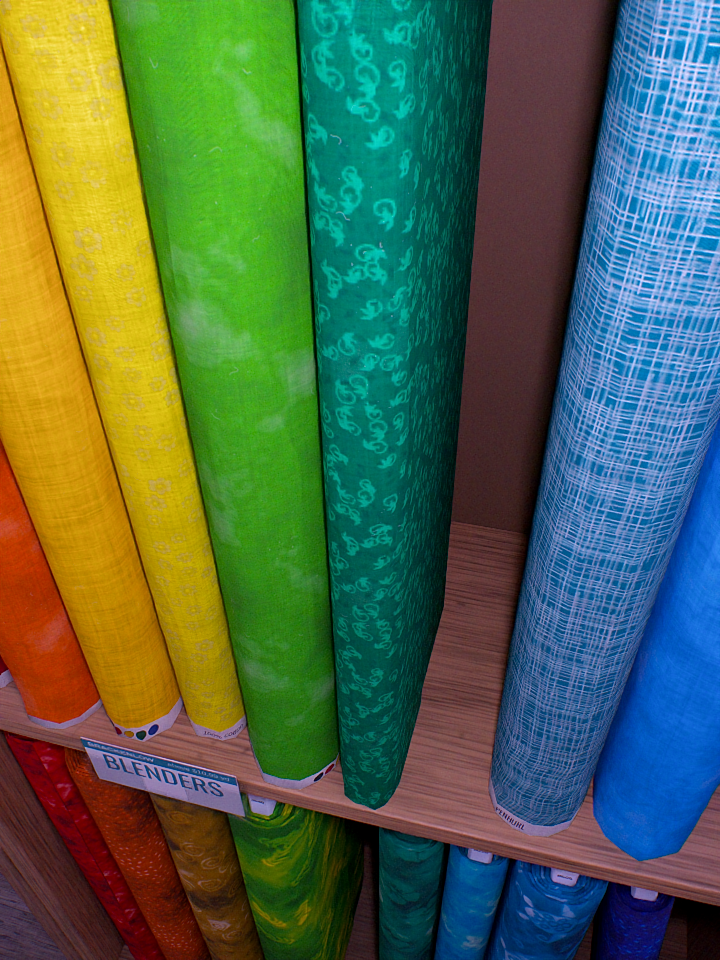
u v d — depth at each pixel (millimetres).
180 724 634
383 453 366
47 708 613
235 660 577
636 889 624
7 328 384
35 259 374
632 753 501
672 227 278
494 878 664
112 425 423
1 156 340
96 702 636
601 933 732
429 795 590
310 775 588
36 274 377
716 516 373
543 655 447
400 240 303
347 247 303
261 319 341
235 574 446
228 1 264
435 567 589
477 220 586
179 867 781
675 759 477
